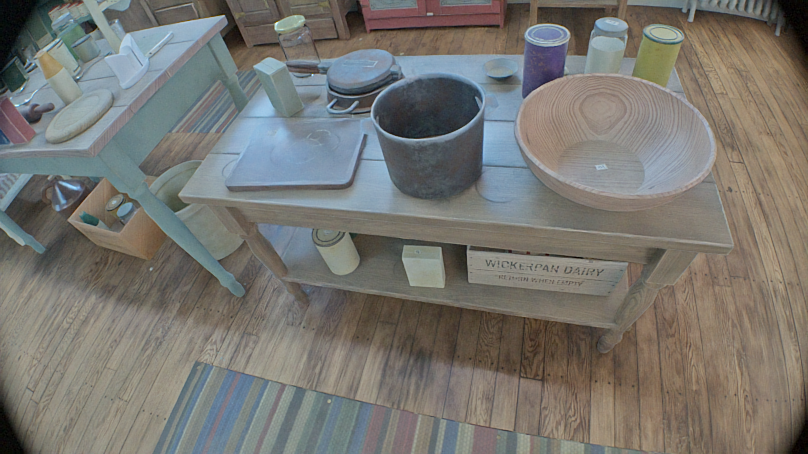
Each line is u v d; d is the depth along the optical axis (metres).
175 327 1.379
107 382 1.278
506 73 0.919
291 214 0.900
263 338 1.297
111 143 0.847
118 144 0.880
